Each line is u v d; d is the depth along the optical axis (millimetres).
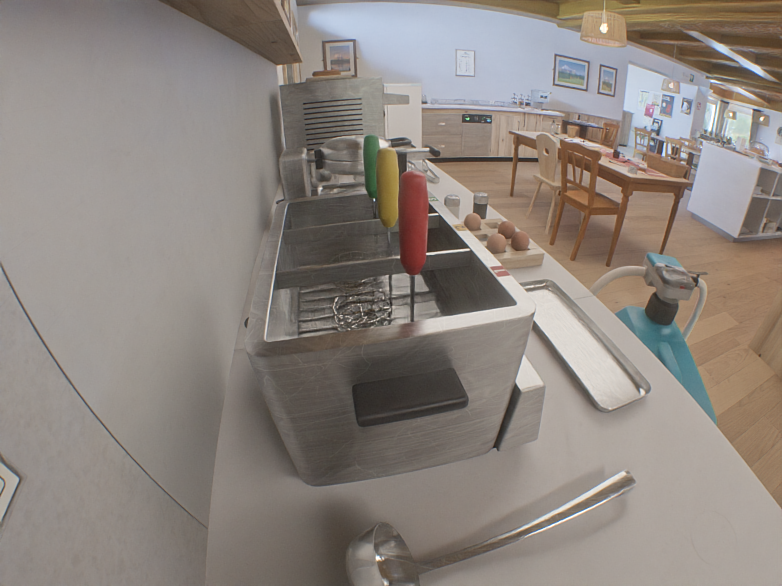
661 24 2776
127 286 247
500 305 292
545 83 5141
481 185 4090
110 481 172
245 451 384
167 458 261
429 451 326
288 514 319
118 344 223
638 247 2695
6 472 90
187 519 260
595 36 2025
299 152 931
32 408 121
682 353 734
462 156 5061
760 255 2650
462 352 253
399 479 357
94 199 201
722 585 182
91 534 134
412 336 235
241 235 678
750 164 2403
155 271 303
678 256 2564
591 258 2513
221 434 403
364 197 496
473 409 299
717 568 198
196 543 259
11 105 105
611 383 445
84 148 183
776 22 1401
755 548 197
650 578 217
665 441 350
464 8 4256
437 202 453
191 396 346
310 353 226
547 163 2676
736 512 240
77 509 131
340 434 282
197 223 432
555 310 599
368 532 248
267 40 708
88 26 157
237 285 612
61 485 126
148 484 218
